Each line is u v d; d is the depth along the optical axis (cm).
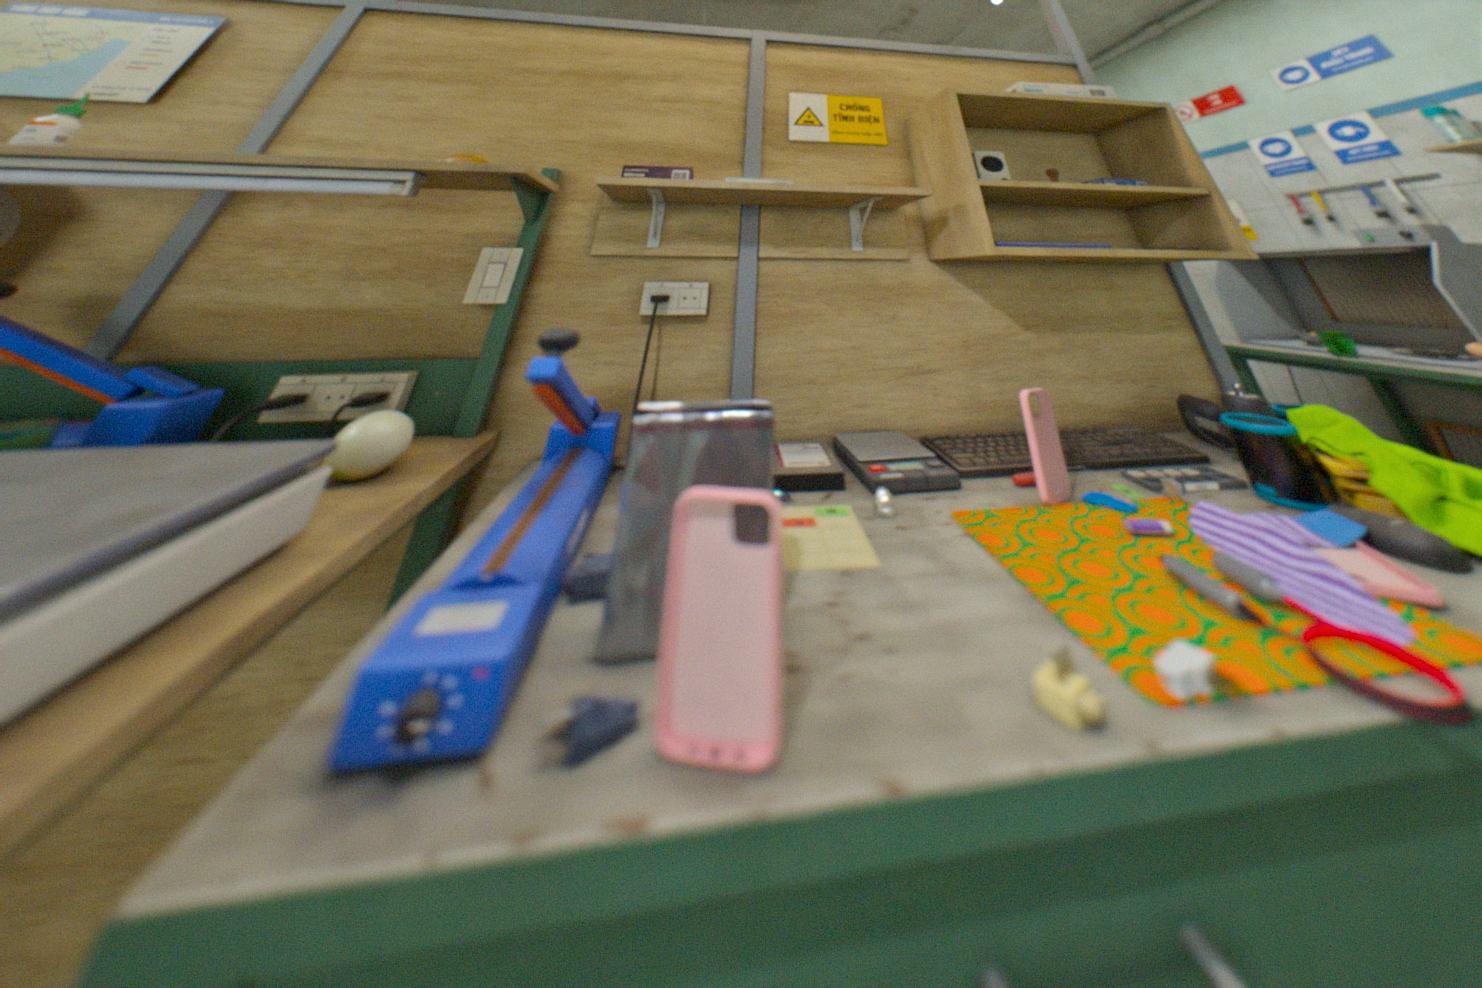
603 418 67.6
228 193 89.2
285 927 21.3
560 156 104.5
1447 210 178.8
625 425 79.1
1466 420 169.3
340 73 108.0
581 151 106.0
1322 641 36.9
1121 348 98.9
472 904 22.3
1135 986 24.4
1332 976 25.5
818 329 92.2
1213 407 83.6
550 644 36.4
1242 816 28.3
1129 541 51.0
